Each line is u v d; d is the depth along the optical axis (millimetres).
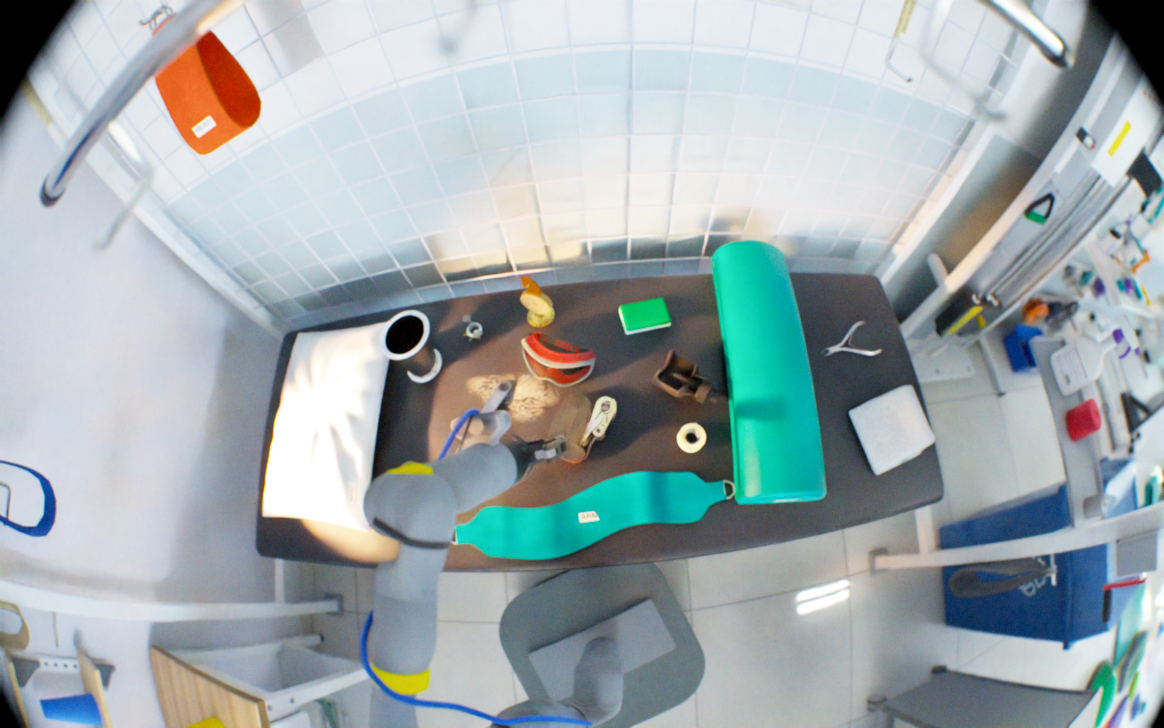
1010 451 1251
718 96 634
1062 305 1106
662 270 1192
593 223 990
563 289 981
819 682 1066
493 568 776
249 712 447
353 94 542
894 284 1234
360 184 690
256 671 853
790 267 1176
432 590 367
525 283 839
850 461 792
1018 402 1325
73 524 347
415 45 482
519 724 422
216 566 834
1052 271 759
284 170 654
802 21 438
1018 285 907
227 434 985
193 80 206
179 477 755
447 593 1272
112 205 436
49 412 310
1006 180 636
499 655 1192
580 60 563
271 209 744
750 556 1254
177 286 753
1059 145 338
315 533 809
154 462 665
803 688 1067
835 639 1116
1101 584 340
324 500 749
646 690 882
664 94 638
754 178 842
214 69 238
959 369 1374
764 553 1253
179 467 760
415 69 530
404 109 608
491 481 493
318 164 672
